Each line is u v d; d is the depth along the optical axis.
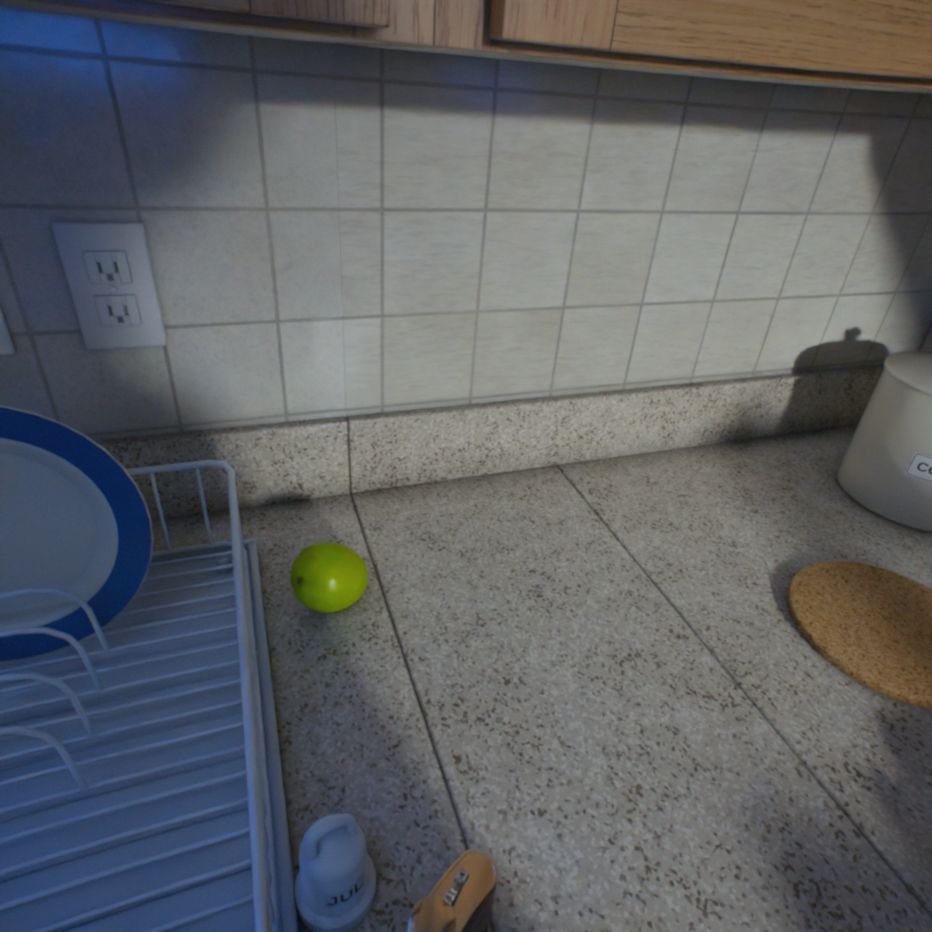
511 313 0.722
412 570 0.660
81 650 0.452
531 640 0.591
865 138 0.757
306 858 0.363
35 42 0.470
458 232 0.651
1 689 0.473
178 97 0.514
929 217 0.858
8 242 0.528
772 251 0.800
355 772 0.469
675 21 0.309
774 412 0.945
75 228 0.533
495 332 0.728
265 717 0.485
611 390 0.833
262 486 0.718
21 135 0.495
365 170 0.590
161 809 0.431
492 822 0.446
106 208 0.537
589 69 0.609
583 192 0.674
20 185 0.510
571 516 0.760
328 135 0.564
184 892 0.391
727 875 0.428
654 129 0.663
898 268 0.890
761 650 0.601
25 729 0.375
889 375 0.774
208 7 0.249
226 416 0.673
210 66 0.510
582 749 0.499
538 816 0.452
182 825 0.422
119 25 0.480
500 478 0.818
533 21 0.288
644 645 0.596
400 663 0.557
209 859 0.407
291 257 0.609
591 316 0.761
